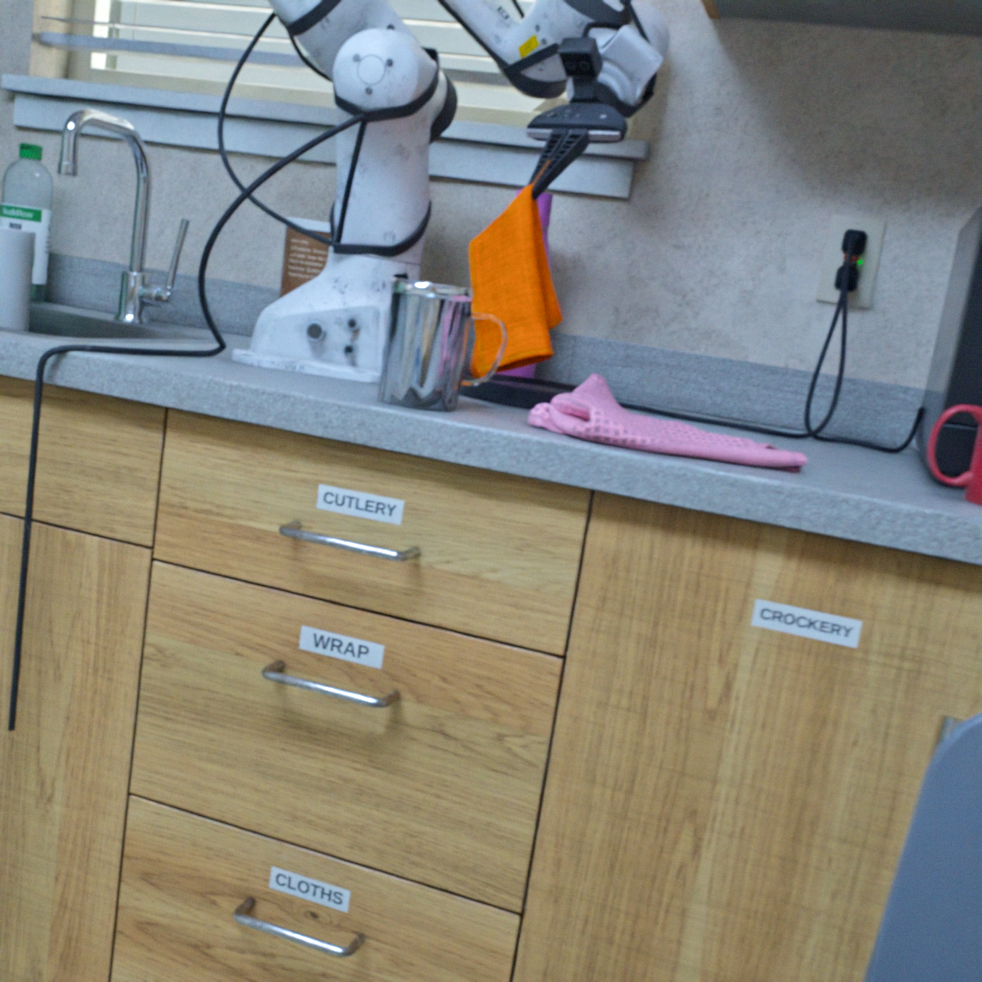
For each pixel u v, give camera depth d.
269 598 1.164
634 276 1.606
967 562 0.936
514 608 1.084
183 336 1.612
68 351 1.178
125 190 1.840
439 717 1.122
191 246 1.815
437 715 1.122
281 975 1.215
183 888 1.240
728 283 1.568
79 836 1.275
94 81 1.941
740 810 1.040
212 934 1.236
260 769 1.192
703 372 1.566
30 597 1.256
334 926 1.187
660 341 1.606
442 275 1.693
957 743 0.632
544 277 1.317
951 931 0.629
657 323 1.604
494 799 1.114
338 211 1.337
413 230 1.338
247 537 1.164
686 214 1.574
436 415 1.085
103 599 1.227
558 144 1.341
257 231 1.777
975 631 0.960
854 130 1.496
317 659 1.156
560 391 1.392
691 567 1.028
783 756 1.022
